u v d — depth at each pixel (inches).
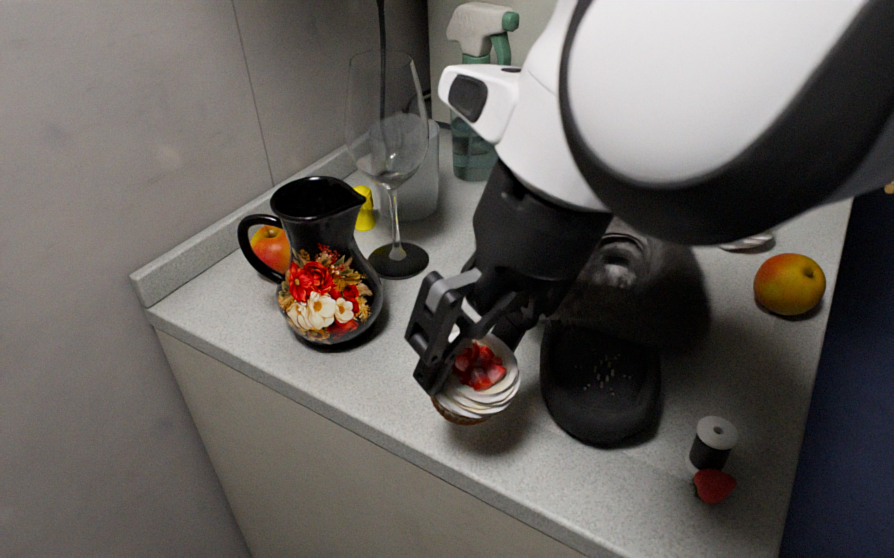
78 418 24.81
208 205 27.04
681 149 6.45
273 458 26.90
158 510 30.29
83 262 22.91
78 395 24.48
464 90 13.72
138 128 23.11
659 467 18.72
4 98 19.03
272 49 27.37
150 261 25.40
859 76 5.59
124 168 23.13
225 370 24.51
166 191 25.00
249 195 28.91
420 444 19.63
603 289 20.52
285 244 25.31
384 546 25.51
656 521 17.33
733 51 5.93
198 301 25.61
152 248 25.28
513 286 14.82
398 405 20.92
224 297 25.78
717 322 23.74
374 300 22.32
